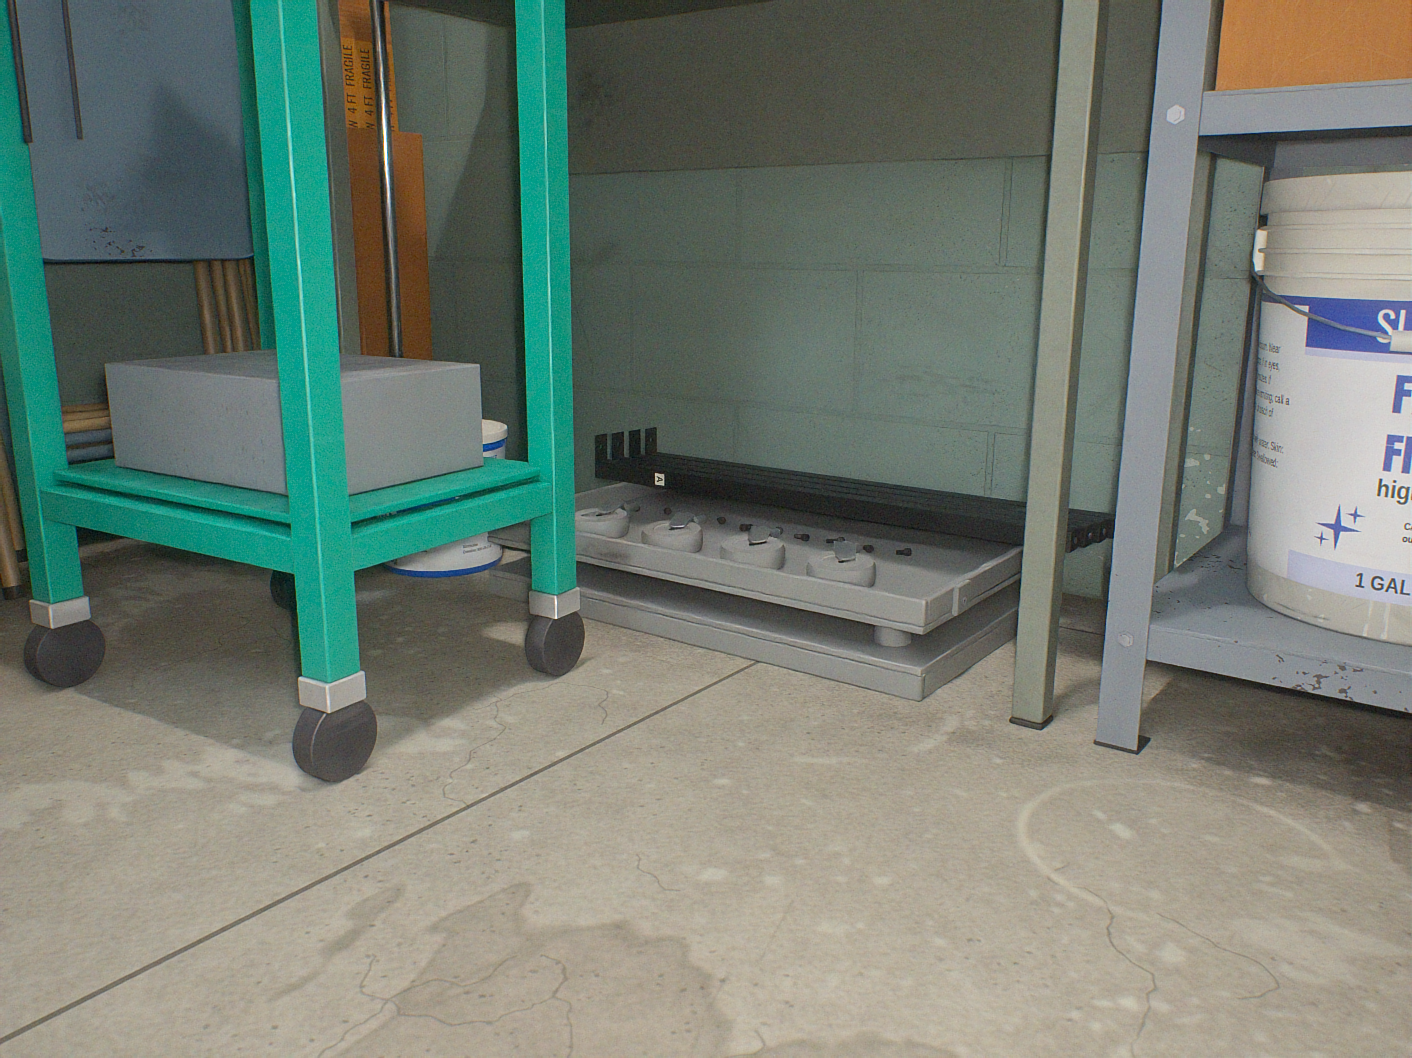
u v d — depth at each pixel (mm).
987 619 1284
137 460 1111
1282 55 876
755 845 866
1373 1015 680
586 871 829
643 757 1014
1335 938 756
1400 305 896
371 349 1979
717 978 709
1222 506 1374
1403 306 894
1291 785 971
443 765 995
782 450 1723
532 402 1138
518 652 1272
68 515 1086
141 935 749
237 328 1773
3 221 1047
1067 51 952
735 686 1179
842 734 1065
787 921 769
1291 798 948
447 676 1200
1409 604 939
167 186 1557
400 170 1975
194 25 1580
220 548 974
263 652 1266
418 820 900
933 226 1521
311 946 738
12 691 1152
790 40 1549
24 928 756
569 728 1073
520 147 1086
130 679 1186
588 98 1765
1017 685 1081
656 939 748
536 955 731
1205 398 1363
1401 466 919
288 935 750
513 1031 660
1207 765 1007
